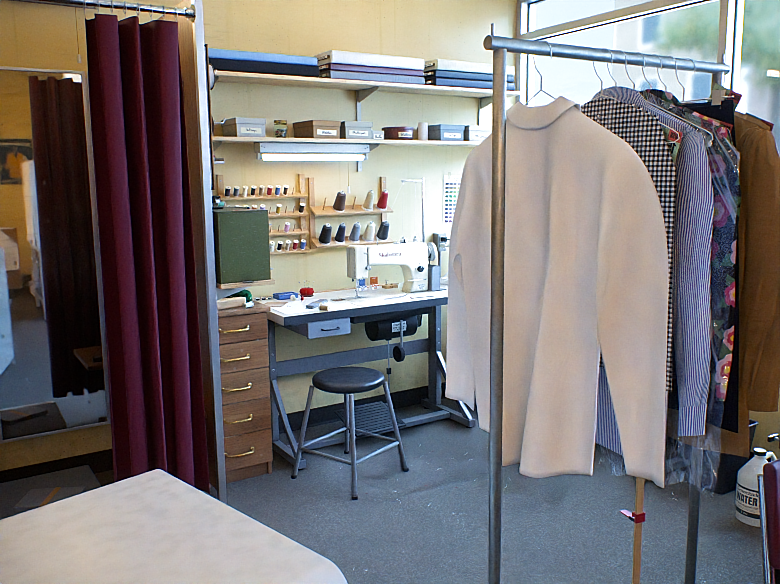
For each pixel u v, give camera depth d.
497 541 1.514
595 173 1.331
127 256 2.472
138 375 2.548
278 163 3.702
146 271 2.534
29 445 3.230
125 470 2.649
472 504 3.025
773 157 1.503
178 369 2.624
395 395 4.272
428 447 3.665
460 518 2.903
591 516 2.906
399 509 2.988
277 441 3.636
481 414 1.678
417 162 4.159
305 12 3.681
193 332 2.690
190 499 1.121
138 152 2.472
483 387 1.670
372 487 3.202
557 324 1.431
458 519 2.895
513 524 2.848
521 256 1.518
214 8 3.433
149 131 2.561
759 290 1.552
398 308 3.508
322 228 3.781
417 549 2.666
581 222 1.388
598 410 1.675
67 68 3.128
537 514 2.929
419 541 2.724
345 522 2.881
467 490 3.160
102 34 2.334
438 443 3.718
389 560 2.592
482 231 1.624
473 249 1.634
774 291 1.531
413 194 4.171
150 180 2.588
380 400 4.219
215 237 2.692
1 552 0.968
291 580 0.893
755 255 1.549
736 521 2.850
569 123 1.369
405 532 2.794
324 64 3.590
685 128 1.415
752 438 3.107
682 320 1.457
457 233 1.633
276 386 3.582
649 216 1.265
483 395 1.672
